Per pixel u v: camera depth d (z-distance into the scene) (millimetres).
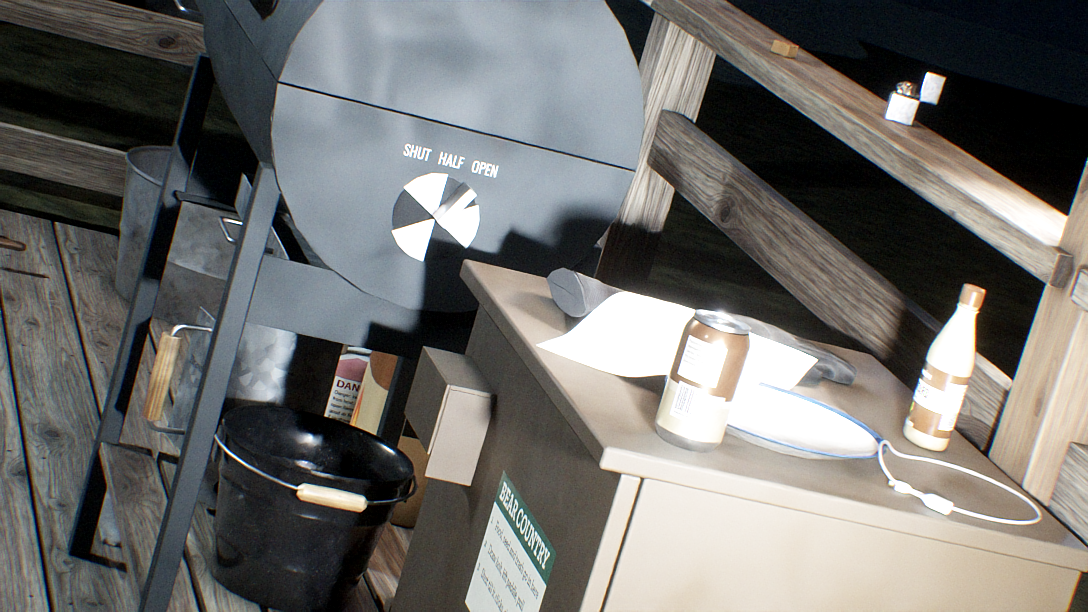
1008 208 3154
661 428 2648
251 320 3389
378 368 4639
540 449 2848
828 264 3664
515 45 3325
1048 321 2970
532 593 2770
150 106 7601
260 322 3393
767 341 3079
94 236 5966
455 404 3026
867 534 2670
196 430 3375
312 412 3902
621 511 2608
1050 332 2961
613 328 2983
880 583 2687
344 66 3286
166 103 7708
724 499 2626
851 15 16503
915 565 2690
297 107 3286
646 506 2610
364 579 3842
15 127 5856
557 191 3386
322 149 3307
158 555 3408
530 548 2807
